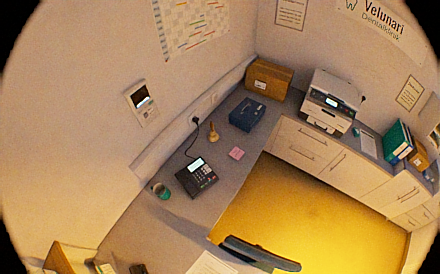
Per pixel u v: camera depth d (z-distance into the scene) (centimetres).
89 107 42.4
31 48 12.8
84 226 54.1
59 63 25.0
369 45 69.0
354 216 133.2
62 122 34.2
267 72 121.3
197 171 92.1
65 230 42.4
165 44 58.3
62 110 32.8
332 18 74.8
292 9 88.2
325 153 126.2
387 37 50.7
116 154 63.1
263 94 135.5
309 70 123.0
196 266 65.0
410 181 69.4
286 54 125.2
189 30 64.5
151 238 72.8
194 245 71.8
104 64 40.1
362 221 127.3
